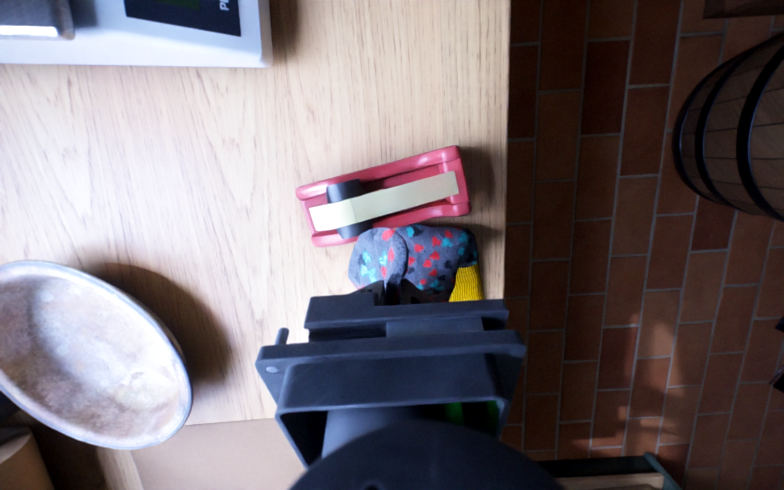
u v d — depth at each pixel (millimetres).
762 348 1347
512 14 1048
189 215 334
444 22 294
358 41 297
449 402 117
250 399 387
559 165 1163
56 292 344
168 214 333
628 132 1137
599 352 1347
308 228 338
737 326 1321
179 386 334
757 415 1426
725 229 1224
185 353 372
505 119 314
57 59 270
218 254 344
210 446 402
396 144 319
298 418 139
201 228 337
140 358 364
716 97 964
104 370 367
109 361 364
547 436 1443
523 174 1169
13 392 334
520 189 1182
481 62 302
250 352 372
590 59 1081
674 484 1315
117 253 343
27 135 314
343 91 307
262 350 133
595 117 1125
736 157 895
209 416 392
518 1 1039
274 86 305
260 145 318
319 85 305
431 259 323
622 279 1268
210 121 312
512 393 149
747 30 1065
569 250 1239
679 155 1110
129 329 355
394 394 118
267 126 314
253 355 373
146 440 349
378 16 292
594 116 1124
